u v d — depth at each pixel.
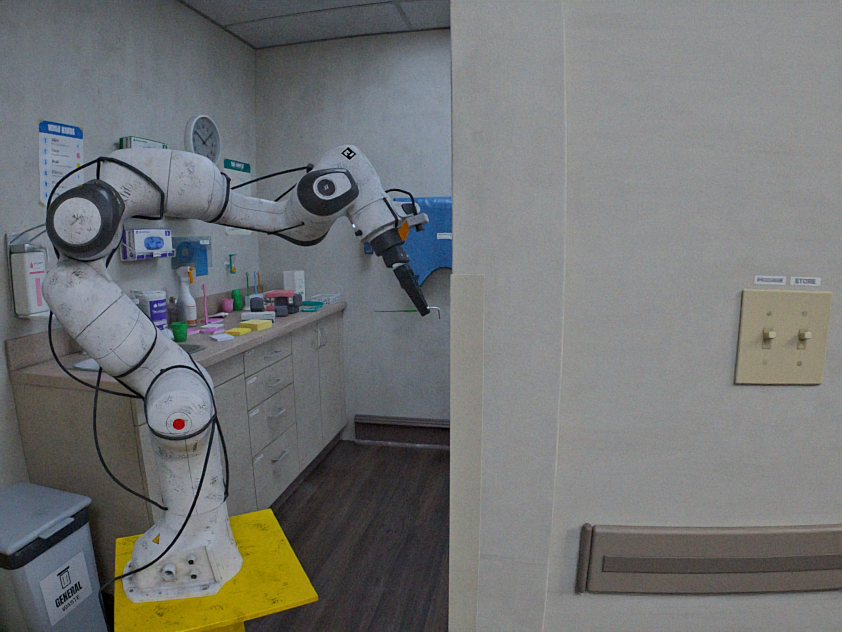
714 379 0.584
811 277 0.543
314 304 2.892
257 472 2.074
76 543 1.270
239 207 0.921
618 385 0.608
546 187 0.567
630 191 0.571
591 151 0.572
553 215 0.571
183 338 1.914
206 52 2.456
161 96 2.151
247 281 2.858
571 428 0.627
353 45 2.833
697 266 0.569
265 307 2.727
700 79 0.535
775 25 0.506
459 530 0.651
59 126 1.606
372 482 2.656
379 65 2.825
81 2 1.614
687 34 0.529
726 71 0.527
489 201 0.582
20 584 1.076
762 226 0.547
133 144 1.889
